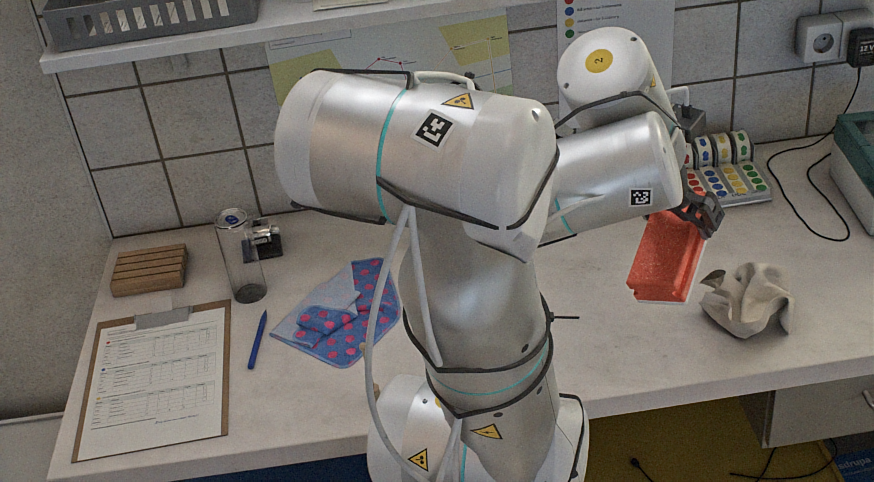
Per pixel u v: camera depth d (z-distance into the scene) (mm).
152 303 1692
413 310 737
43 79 1715
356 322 1624
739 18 1782
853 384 1502
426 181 646
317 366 1551
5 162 1796
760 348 1478
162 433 1462
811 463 1923
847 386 1503
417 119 652
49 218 1871
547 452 894
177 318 1675
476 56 1771
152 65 1719
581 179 1001
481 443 857
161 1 1407
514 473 895
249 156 1838
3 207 1848
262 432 1448
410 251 751
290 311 1669
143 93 1748
